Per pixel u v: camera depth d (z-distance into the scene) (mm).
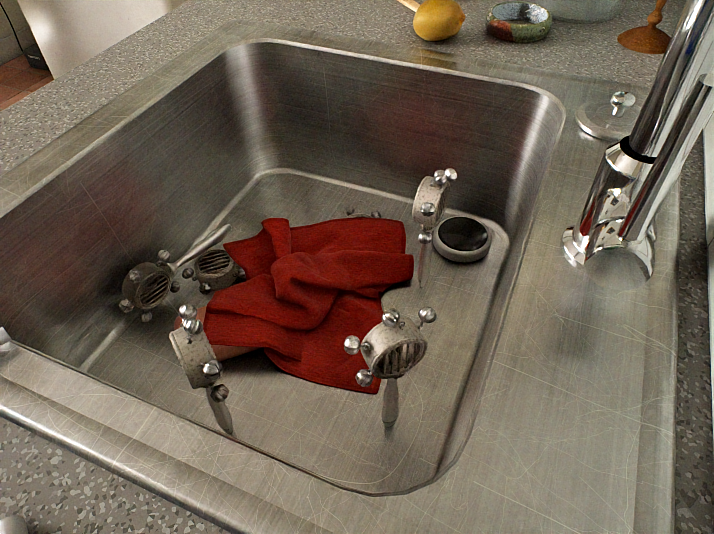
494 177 592
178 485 249
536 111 519
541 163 525
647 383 284
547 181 407
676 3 653
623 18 624
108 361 503
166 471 254
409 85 563
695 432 267
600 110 463
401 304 545
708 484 249
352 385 479
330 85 602
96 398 283
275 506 243
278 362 491
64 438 267
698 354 299
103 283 500
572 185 403
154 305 529
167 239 568
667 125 271
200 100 565
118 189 490
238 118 634
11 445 268
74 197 448
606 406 275
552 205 387
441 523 237
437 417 457
